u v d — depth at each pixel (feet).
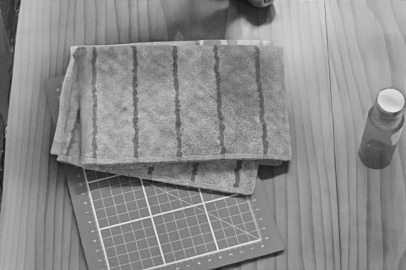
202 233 2.985
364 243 2.977
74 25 3.385
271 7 3.417
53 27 3.382
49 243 2.983
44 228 3.008
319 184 3.078
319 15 3.400
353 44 3.339
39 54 3.327
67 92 3.223
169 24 3.383
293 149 3.140
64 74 3.285
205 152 3.060
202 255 2.949
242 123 3.105
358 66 3.295
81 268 2.942
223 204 3.033
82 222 3.005
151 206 3.031
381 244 2.974
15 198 3.058
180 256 2.948
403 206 3.037
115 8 3.419
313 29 3.370
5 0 7.265
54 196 3.062
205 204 3.033
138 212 3.021
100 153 3.052
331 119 3.193
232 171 3.066
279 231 3.000
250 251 2.955
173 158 3.051
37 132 3.176
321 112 3.207
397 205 3.039
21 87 3.261
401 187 3.070
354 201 3.047
